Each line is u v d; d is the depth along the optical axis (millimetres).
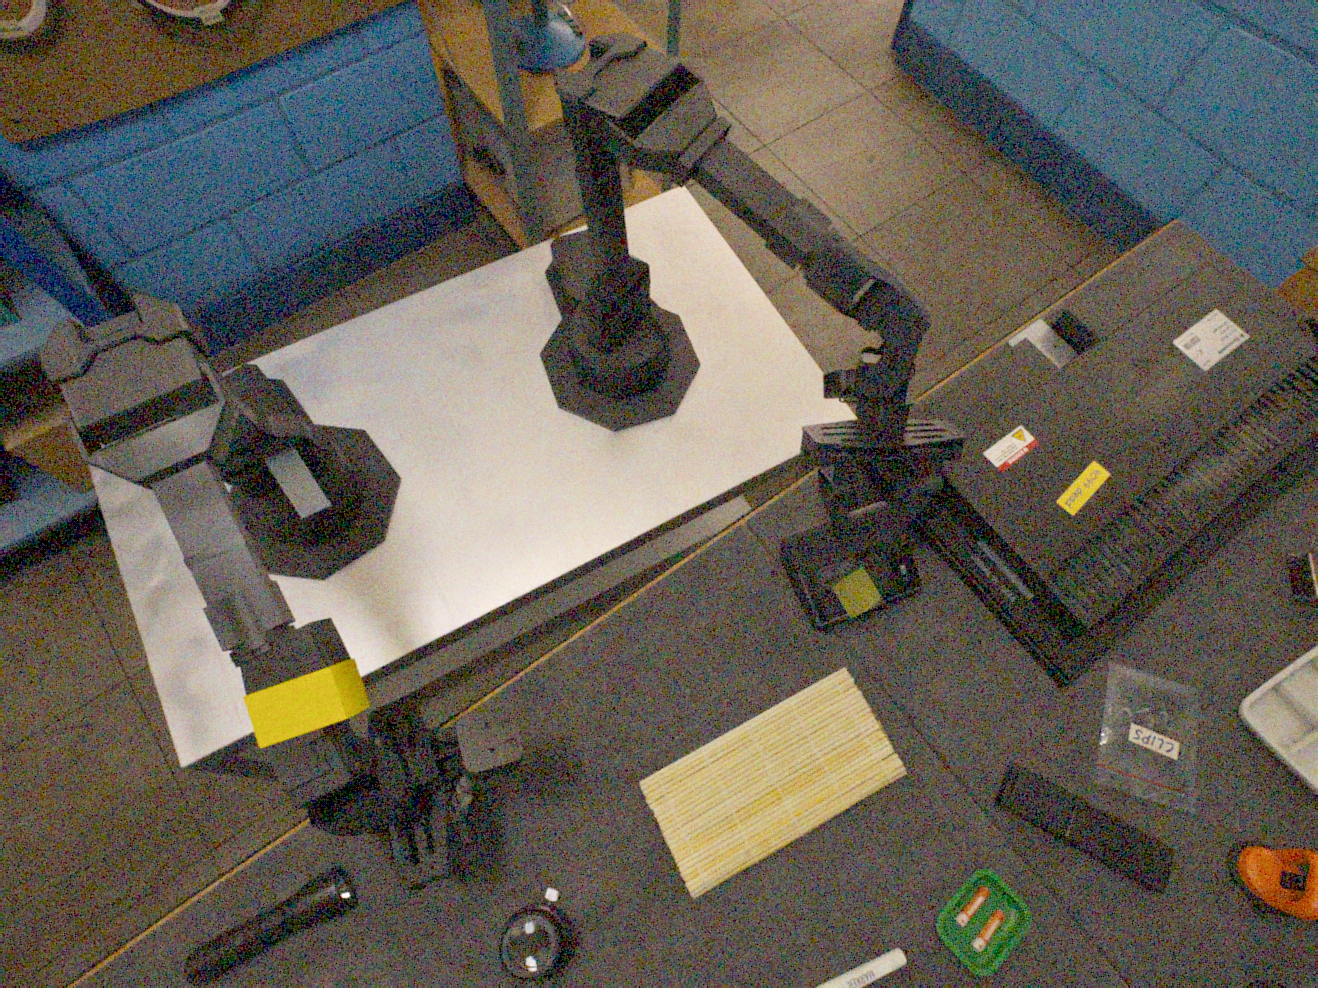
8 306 1248
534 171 1707
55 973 1375
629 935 712
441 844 602
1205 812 768
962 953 707
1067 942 719
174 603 915
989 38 2056
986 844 751
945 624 838
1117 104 1877
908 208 2123
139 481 534
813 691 795
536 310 1096
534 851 738
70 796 1478
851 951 712
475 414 1027
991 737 792
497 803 754
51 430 1412
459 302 1097
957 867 742
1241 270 1045
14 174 1345
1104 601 784
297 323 1919
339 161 1685
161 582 924
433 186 1895
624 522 972
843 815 759
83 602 1627
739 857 732
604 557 968
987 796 769
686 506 983
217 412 550
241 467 816
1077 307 929
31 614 1614
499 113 1534
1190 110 1760
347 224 1827
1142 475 842
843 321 1967
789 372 1067
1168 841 756
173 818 1466
